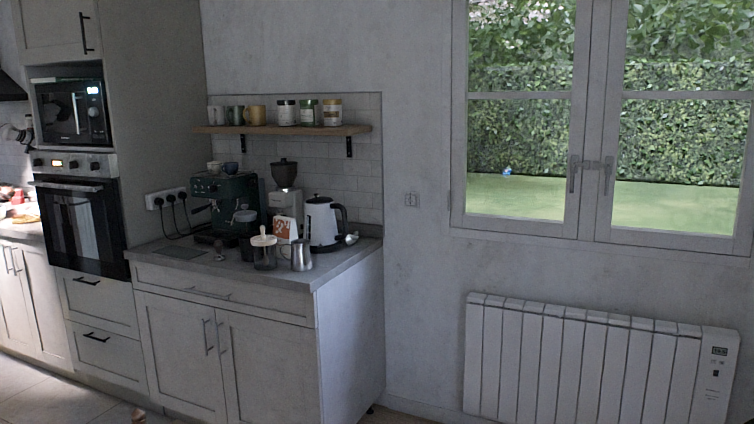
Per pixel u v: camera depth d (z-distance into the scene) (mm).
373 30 2170
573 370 2013
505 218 2107
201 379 2261
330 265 2015
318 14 2264
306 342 1928
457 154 2133
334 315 2014
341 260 2070
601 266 1981
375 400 2617
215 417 2268
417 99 2155
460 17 2000
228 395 2194
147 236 2370
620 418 1972
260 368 2080
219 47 2542
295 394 2027
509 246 2125
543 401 2098
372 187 2334
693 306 1867
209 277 2077
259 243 1935
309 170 2463
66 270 2521
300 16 2305
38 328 2785
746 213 1726
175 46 2419
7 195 2948
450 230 2224
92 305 2503
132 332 2393
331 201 2160
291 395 2038
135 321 2363
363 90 2253
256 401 2136
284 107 2252
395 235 2348
